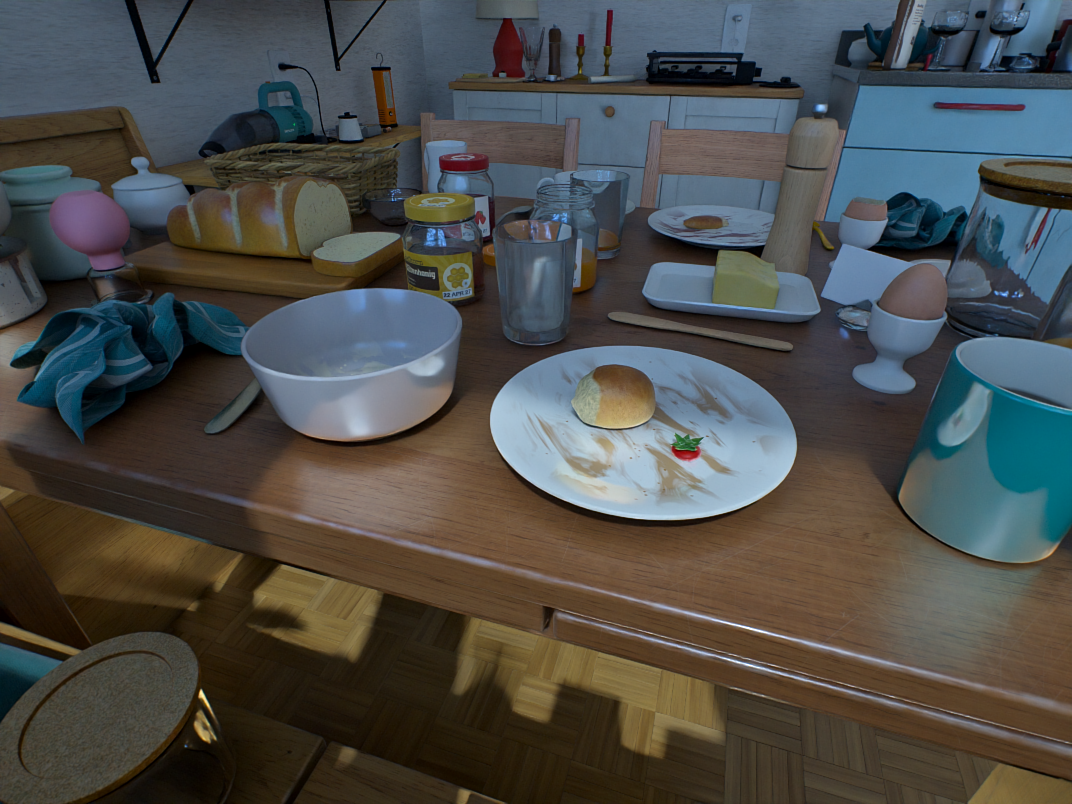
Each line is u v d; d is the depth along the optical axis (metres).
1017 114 1.502
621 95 1.927
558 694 1.016
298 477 0.359
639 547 0.310
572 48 2.272
